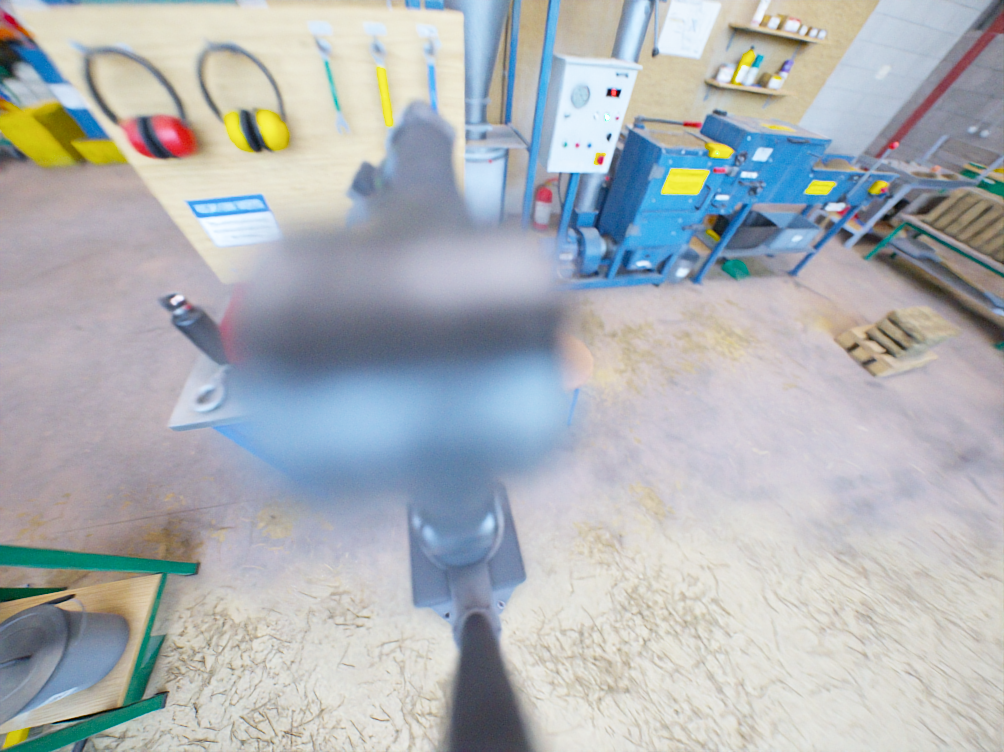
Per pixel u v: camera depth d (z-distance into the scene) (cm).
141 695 92.2
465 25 119.2
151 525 125.0
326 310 6.2
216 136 64.3
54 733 65.5
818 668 108.0
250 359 5.9
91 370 171.0
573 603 119.8
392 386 6.4
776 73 232.1
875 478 159.1
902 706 101.1
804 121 413.2
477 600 52.2
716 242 244.8
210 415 69.9
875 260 325.3
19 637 71.1
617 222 211.1
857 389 199.7
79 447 142.7
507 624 114.4
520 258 7.1
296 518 132.3
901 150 430.2
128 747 85.6
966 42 350.3
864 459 166.2
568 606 119.1
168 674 97.0
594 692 102.6
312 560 123.1
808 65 230.9
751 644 112.6
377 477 7.2
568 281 7.6
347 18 55.0
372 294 6.4
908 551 135.7
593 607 119.1
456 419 6.8
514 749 8.5
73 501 127.6
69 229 264.4
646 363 201.2
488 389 6.9
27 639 71.0
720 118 176.3
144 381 169.0
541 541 133.9
